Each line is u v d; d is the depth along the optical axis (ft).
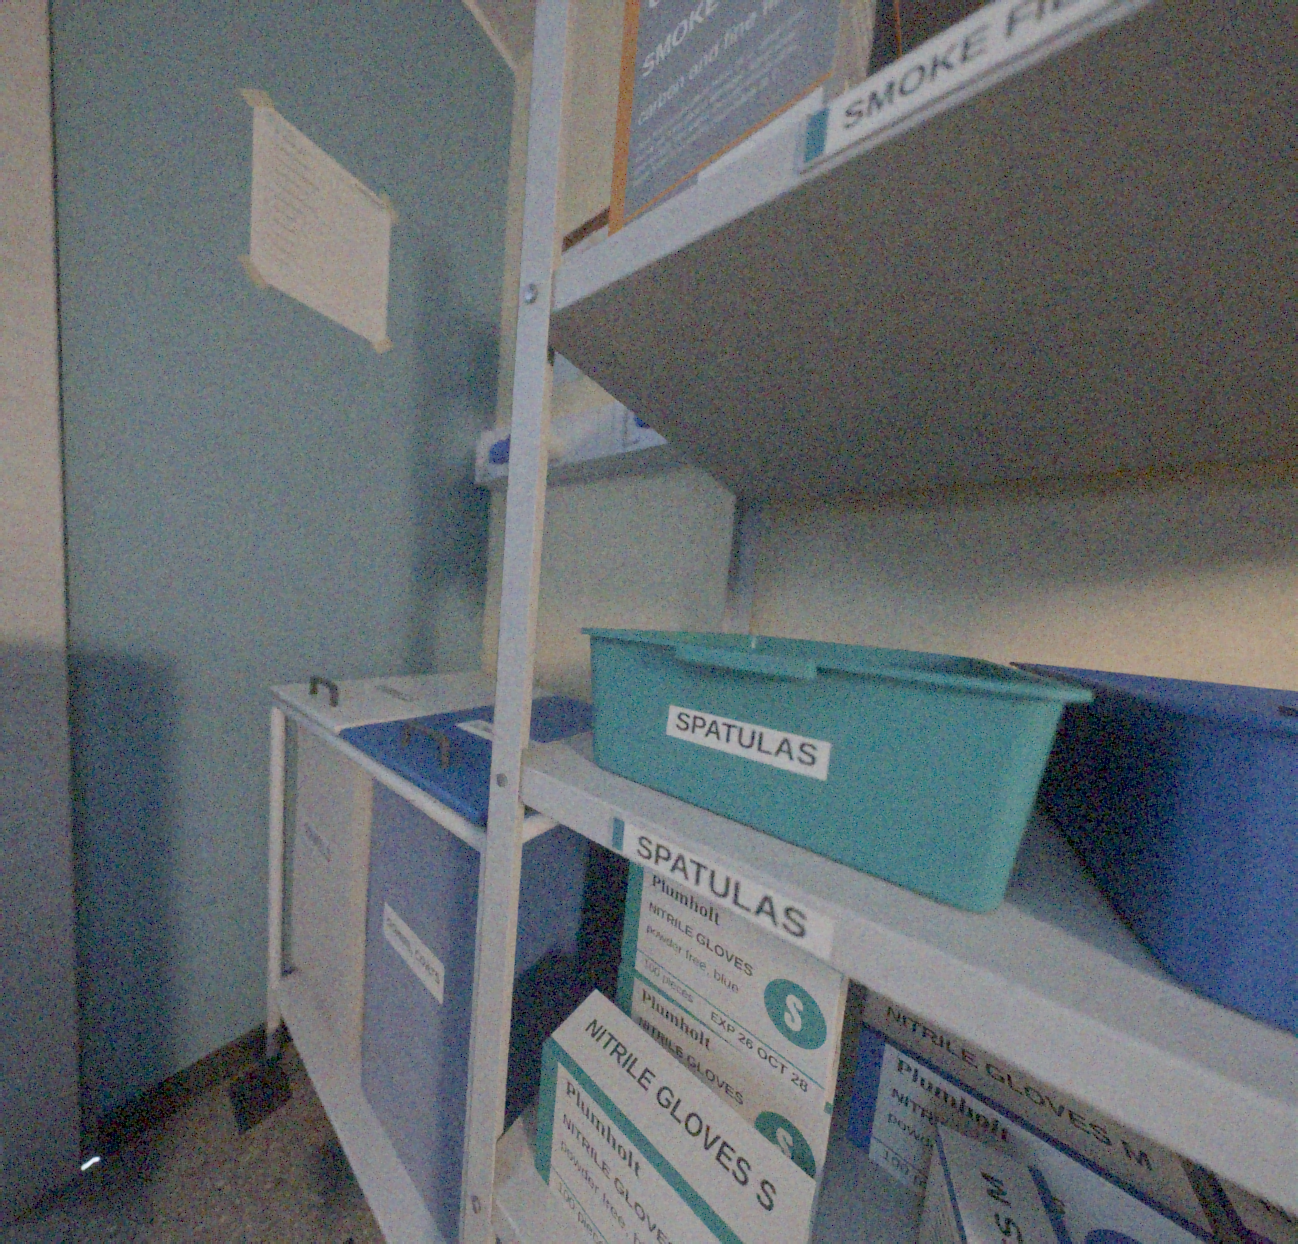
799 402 1.146
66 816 1.943
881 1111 1.199
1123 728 0.620
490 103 3.239
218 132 2.110
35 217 1.701
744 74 0.703
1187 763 0.472
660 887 1.293
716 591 2.391
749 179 0.627
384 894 1.813
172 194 2.013
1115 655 1.477
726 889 0.661
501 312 3.527
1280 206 0.558
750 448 1.473
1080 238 0.625
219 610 2.320
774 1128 1.077
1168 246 0.625
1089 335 0.812
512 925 1.140
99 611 1.981
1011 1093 1.085
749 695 0.733
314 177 2.433
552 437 2.999
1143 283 0.690
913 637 1.832
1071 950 0.528
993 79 0.462
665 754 0.858
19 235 1.677
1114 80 0.451
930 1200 0.986
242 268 2.237
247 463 2.344
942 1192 0.934
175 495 2.136
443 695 2.573
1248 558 1.306
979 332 0.831
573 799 0.872
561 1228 1.025
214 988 2.496
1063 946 0.534
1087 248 0.639
